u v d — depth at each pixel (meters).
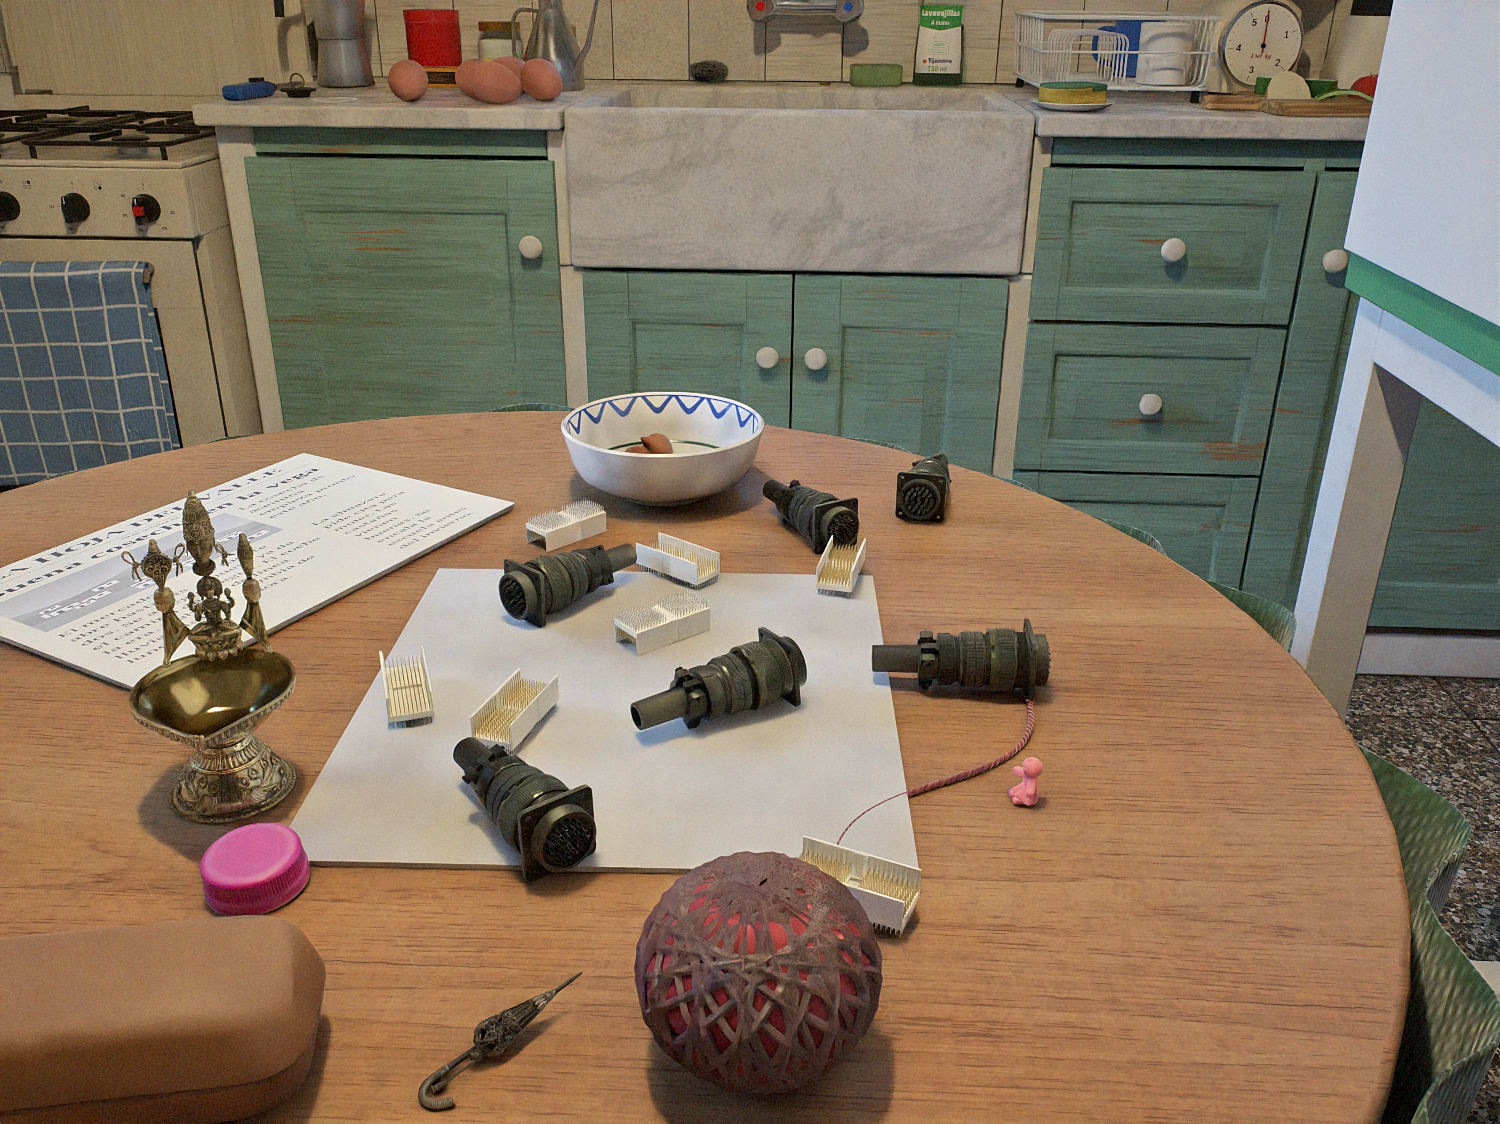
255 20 2.316
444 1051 0.436
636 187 1.912
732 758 0.596
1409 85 0.879
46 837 0.542
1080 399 2.010
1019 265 1.930
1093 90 1.867
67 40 2.349
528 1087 0.422
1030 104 1.977
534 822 0.504
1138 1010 0.455
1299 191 1.859
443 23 2.265
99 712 0.635
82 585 0.755
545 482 0.930
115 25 2.334
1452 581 2.110
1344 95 1.945
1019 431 2.036
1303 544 2.097
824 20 2.331
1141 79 2.038
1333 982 0.468
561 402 2.060
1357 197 0.958
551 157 1.920
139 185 1.894
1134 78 2.182
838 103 2.256
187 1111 0.396
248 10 2.310
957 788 0.580
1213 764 0.599
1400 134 0.891
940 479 0.863
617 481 0.849
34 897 0.507
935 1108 0.415
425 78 1.938
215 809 0.550
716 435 0.950
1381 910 0.505
